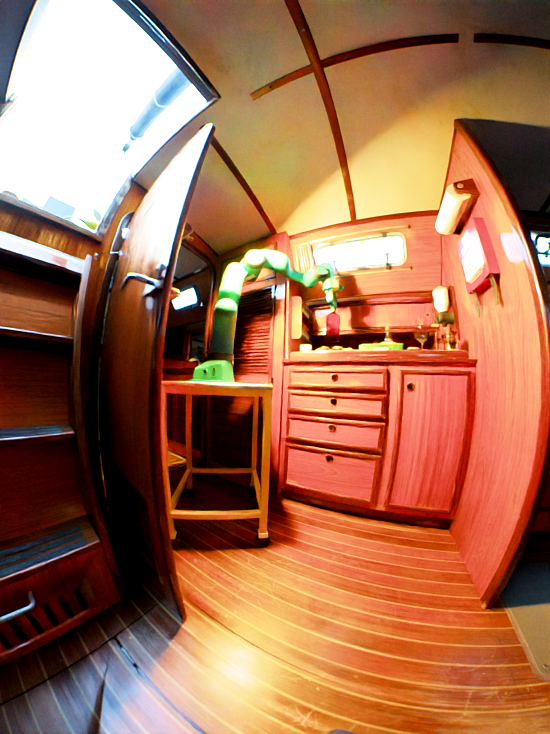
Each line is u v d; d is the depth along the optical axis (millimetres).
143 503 378
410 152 495
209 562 577
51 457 381
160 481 346
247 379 1228
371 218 925
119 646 206
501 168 352
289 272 1025
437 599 335
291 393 1050
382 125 420
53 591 193
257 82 320
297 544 706
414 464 741
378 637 274
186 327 2205
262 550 667
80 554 279
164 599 386
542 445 255
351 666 209
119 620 271
